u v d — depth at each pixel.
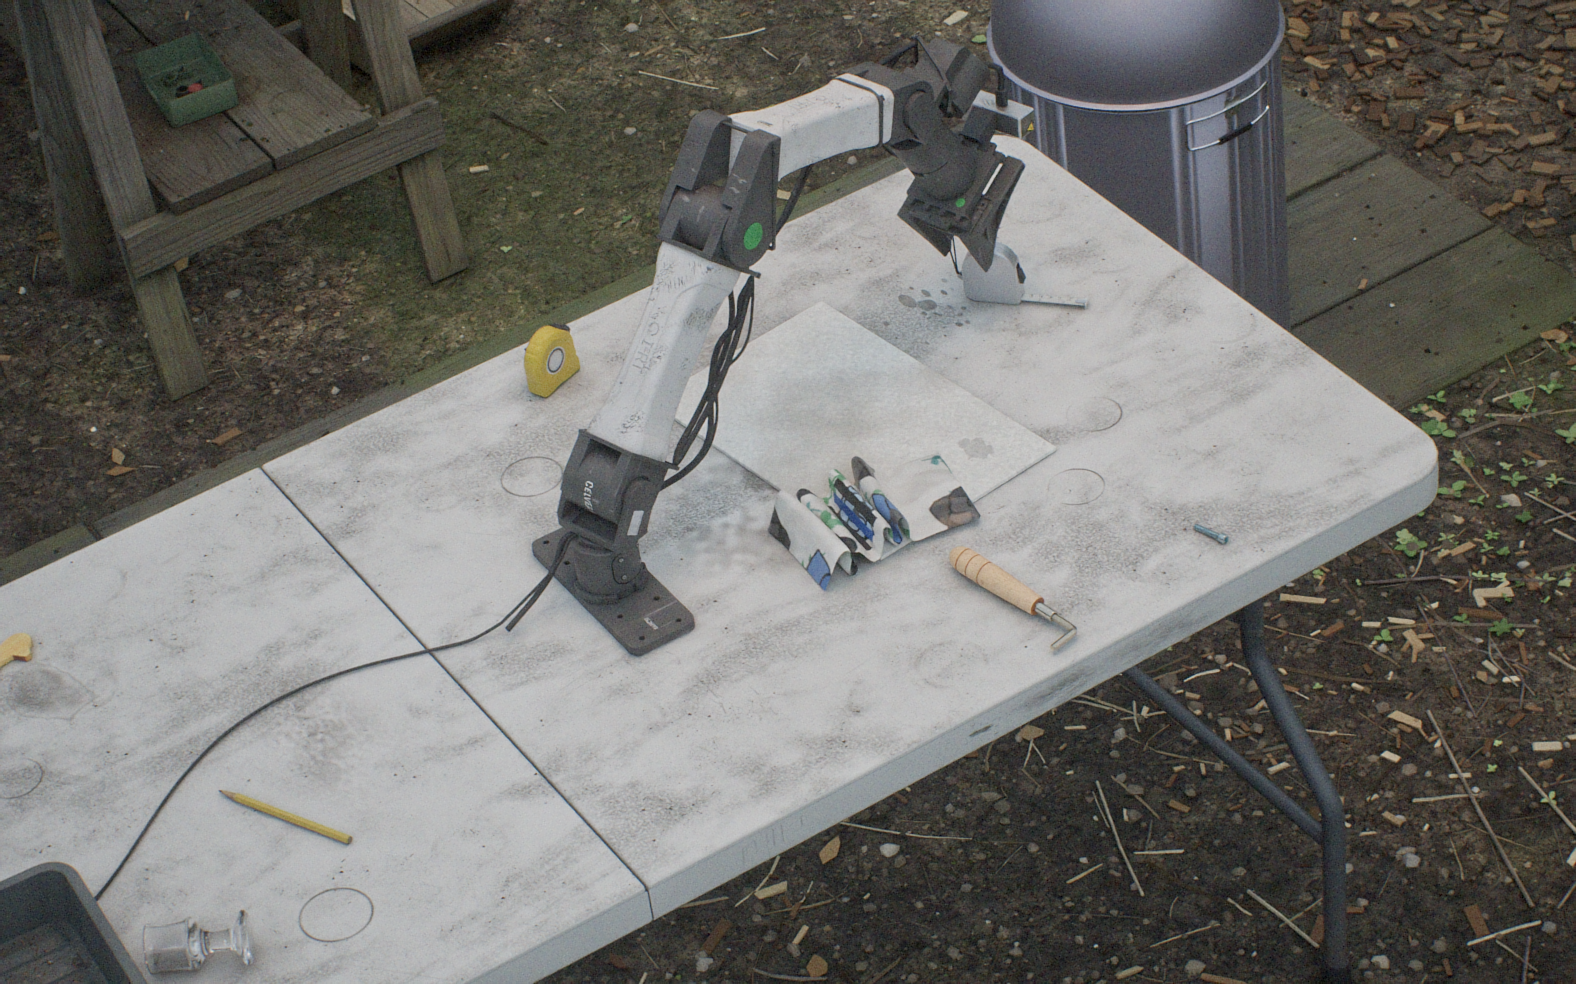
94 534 4.966
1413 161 5.309
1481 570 4.615
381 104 5.173
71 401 5.183
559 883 3.307
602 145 5.542
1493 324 4.994
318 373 5.181
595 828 3.359
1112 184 4.563
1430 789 4.333
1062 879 4.287
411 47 5.711
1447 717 4.421
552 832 3.357
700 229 3.502
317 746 3.478
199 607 3.651
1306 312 5.054
